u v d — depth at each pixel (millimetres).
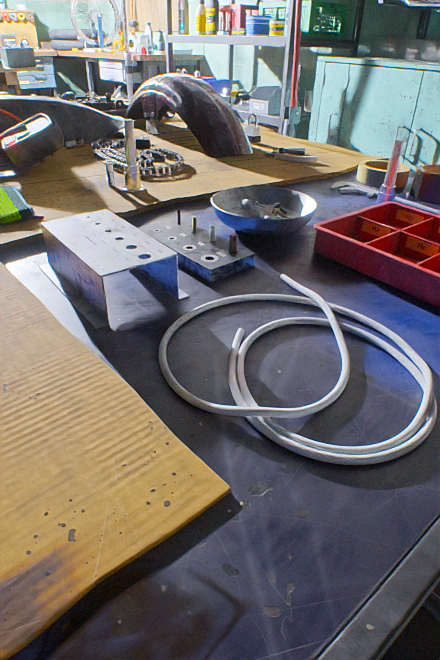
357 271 511
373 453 283
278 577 219
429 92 1736
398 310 441
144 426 297
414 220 605
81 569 215
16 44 4074
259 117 2418
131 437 289
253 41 2262
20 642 187
